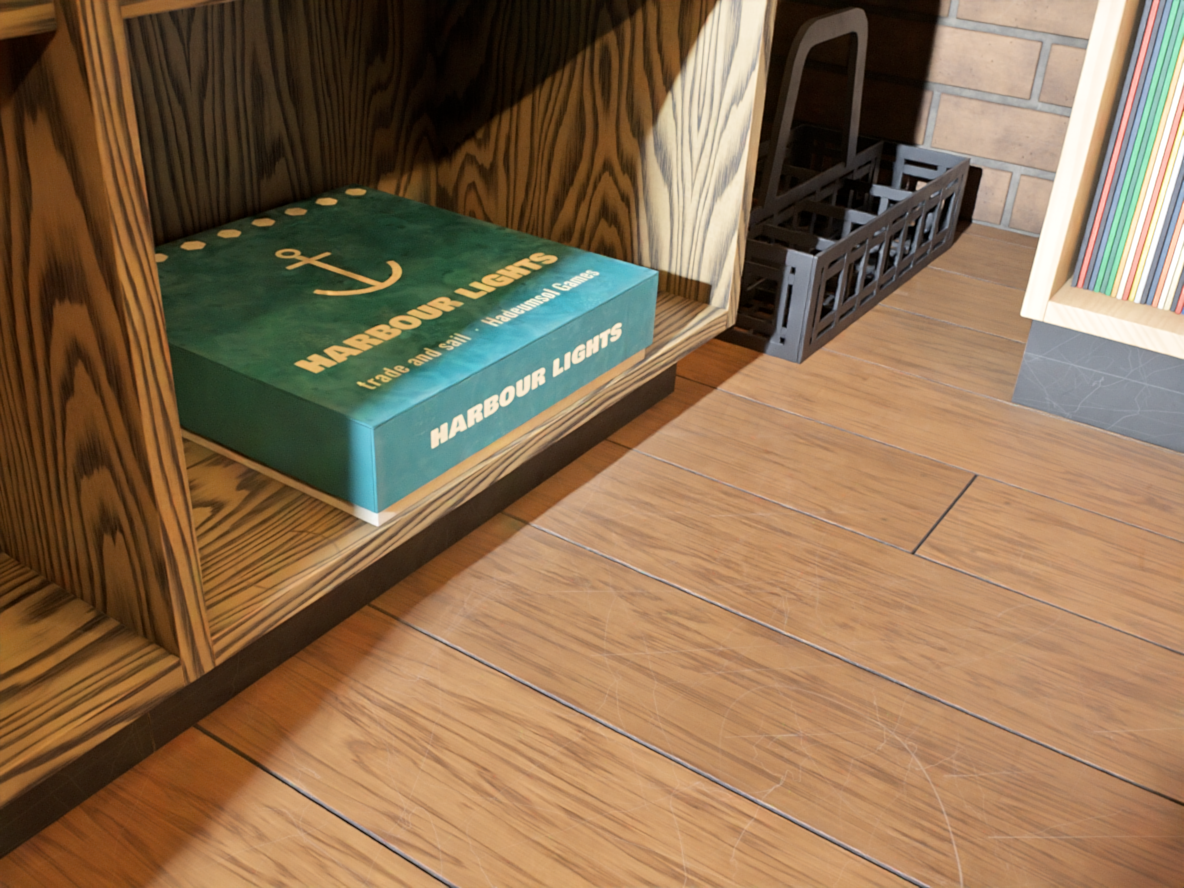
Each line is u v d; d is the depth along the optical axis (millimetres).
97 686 545
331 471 663
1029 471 951
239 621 590
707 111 896
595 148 965
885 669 733
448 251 850
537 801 627
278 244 844
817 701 705
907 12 1413
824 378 1078
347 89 947
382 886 577
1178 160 895
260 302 757
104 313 482
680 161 926
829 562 828
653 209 957
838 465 945
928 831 623
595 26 921
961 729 691
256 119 881
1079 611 794
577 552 824
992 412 1035
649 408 1011
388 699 689
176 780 628
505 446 750
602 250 1002
